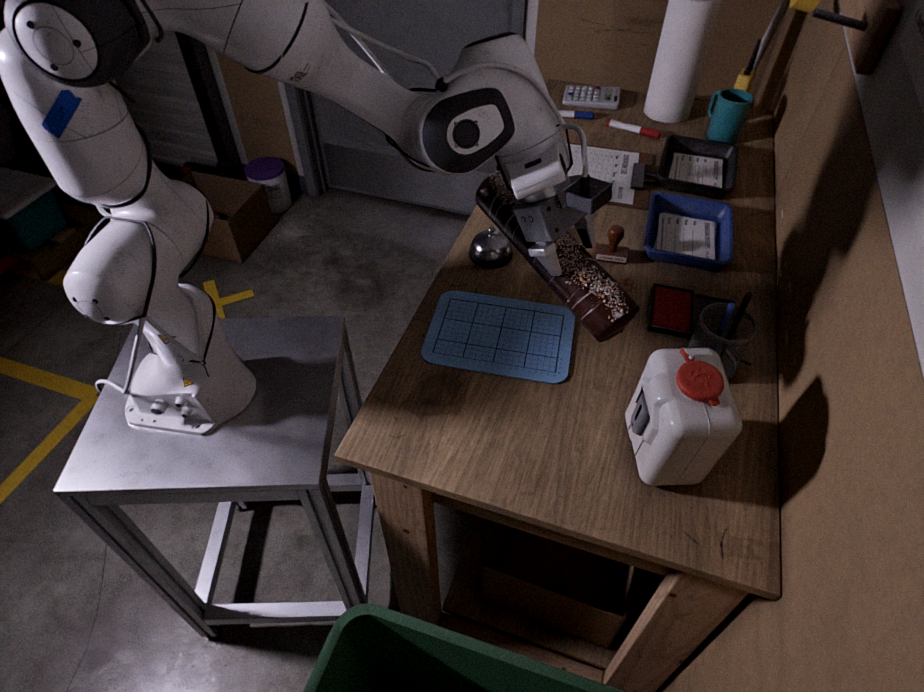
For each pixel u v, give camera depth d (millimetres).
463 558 1458
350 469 1853
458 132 683
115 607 1572
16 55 614
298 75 647
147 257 790
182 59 2519
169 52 2500
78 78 575
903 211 654
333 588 1606
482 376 945
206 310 926
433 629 877
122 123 704
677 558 745
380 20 2236
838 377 713
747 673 763
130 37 570
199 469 986
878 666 488
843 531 604
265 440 1024
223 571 1637
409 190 2751
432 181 2673
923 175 628
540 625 1353
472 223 1219
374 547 1683
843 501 621
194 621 1430
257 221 2560
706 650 959
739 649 813
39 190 2337
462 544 1689
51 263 2445
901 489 519
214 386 1004
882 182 731
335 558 1195
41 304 2357
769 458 843
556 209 775
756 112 1544
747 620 811
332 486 1666
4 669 1472
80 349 2194
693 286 1089
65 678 1459
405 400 913
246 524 1730
